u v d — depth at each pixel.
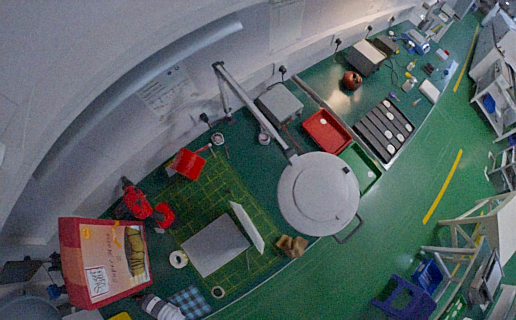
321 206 0.409
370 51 0.951
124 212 0.755
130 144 0.639
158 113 0.634
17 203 0.278
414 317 0.769
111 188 0.672
